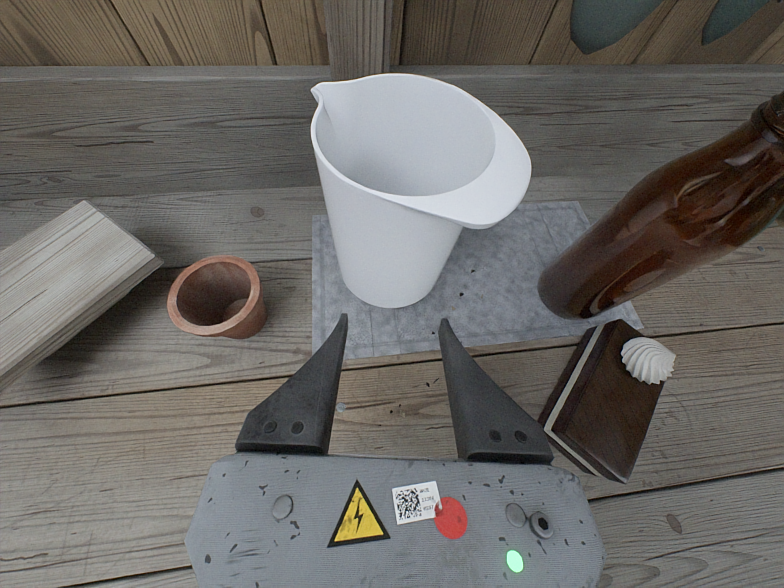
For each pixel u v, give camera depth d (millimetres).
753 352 300
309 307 295
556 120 320
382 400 259
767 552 226
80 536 208
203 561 77
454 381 137
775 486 246
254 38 242
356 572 77
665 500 237
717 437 261
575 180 399
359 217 165
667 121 339
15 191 322
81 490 219
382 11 190
